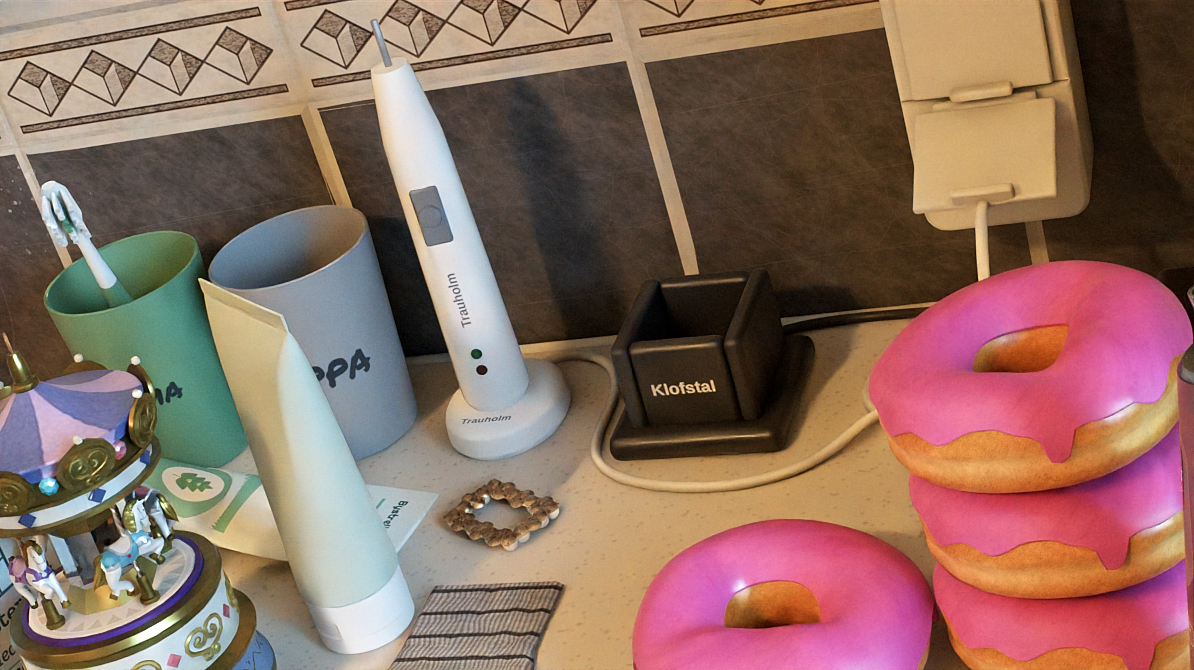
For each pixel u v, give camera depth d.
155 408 0.736
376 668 0.795
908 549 0.772
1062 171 0.822
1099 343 0.635
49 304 0.929
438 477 0.900
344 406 0.912
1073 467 0.628
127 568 0.755
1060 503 0.642
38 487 0.709
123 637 0.732
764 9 0.862
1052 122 0.794
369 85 0.925
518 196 0.938
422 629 0.803
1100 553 0.638
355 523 0.779
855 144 0.885
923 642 0.689
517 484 0.879
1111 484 0.647
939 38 0.800
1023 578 0.651
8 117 0.981
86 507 0.719
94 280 0.962
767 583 0.730
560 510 0.854
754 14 0.864
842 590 0.703
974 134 0.803
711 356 0.839
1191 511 0.565
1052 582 0.649
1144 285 0.657
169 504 0.762
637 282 0.947
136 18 0.934
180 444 0.941
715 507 0.828
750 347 0.845
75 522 0.715
